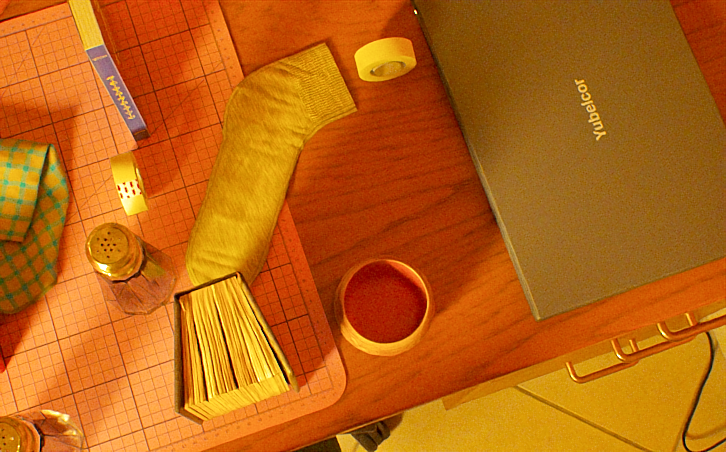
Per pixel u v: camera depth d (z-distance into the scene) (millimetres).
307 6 1052
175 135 1016
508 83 1012
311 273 989
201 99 1025
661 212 984
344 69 1037
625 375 1720
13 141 987
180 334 825
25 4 1048
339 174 1012
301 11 1051
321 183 1009
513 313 982
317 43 1043
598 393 1713
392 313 973
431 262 993
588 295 965
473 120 1003
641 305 986
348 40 1044
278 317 976
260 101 1022
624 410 1707
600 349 1469
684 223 982
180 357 819
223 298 832
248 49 1040
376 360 970
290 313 977
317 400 959
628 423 1702
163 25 1043
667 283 991
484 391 1492
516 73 1015
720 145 1000
